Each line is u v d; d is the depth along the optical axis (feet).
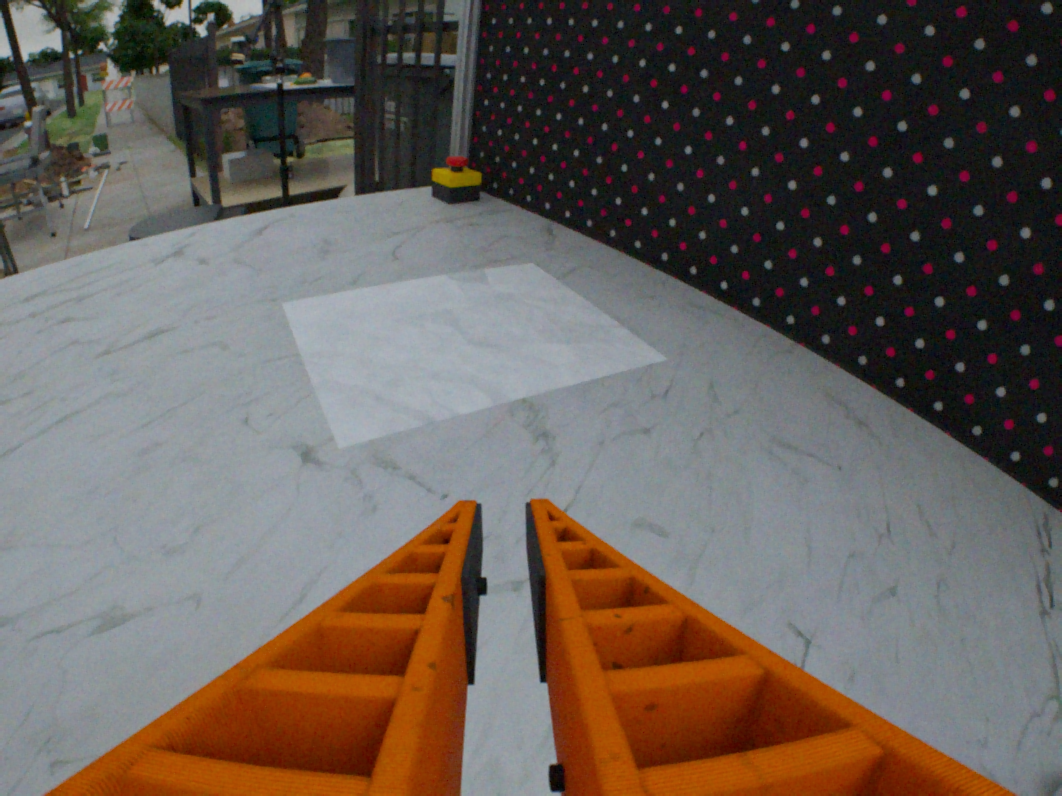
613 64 2.184
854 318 1.789
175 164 14.554
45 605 0.732
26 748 0.529
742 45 1.700
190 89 14.395
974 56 1.119
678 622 0.173
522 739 0.740
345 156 12.063
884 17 1.273
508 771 0.695
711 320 2.062
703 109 1.949
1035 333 1.277
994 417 1.462
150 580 0.839
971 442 1.553
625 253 2.570
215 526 0.974
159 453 1.107
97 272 1.900
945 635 0.938
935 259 1.476
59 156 13.986
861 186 1.589
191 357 1.444
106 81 24.053
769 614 0.974
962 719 0.772
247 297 1.793
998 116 1.142
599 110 2.355
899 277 1.600
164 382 1.329
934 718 0.779
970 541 1.186
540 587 0.225
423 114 6.949
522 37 2.532
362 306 1.807
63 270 1.904
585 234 2.733
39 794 0.486
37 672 0.631
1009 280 1.298
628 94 2.194
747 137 1.855
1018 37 0.993
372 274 2.042
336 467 1.166
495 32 2.667
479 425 1.352
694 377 1.678
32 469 0.980
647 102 2.137
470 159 3.266
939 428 1.640
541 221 2.864
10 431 1.061
